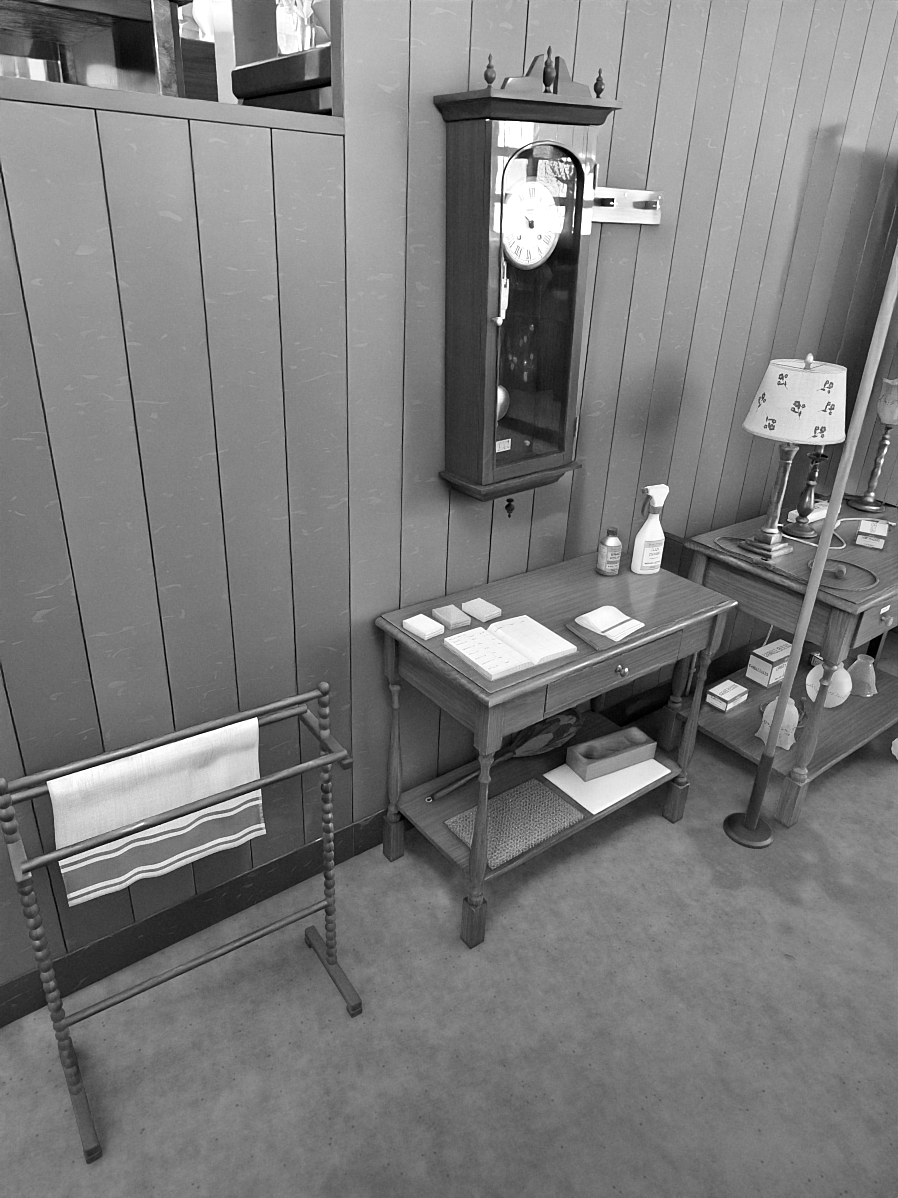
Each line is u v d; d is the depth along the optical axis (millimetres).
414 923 2106
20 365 1337
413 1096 1693
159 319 1444
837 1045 1841
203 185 1407
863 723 2748
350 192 1574
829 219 2587
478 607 2025
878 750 2901
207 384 1542
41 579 1487
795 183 2412
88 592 1551
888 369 3211
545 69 1571
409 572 2041
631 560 2402
